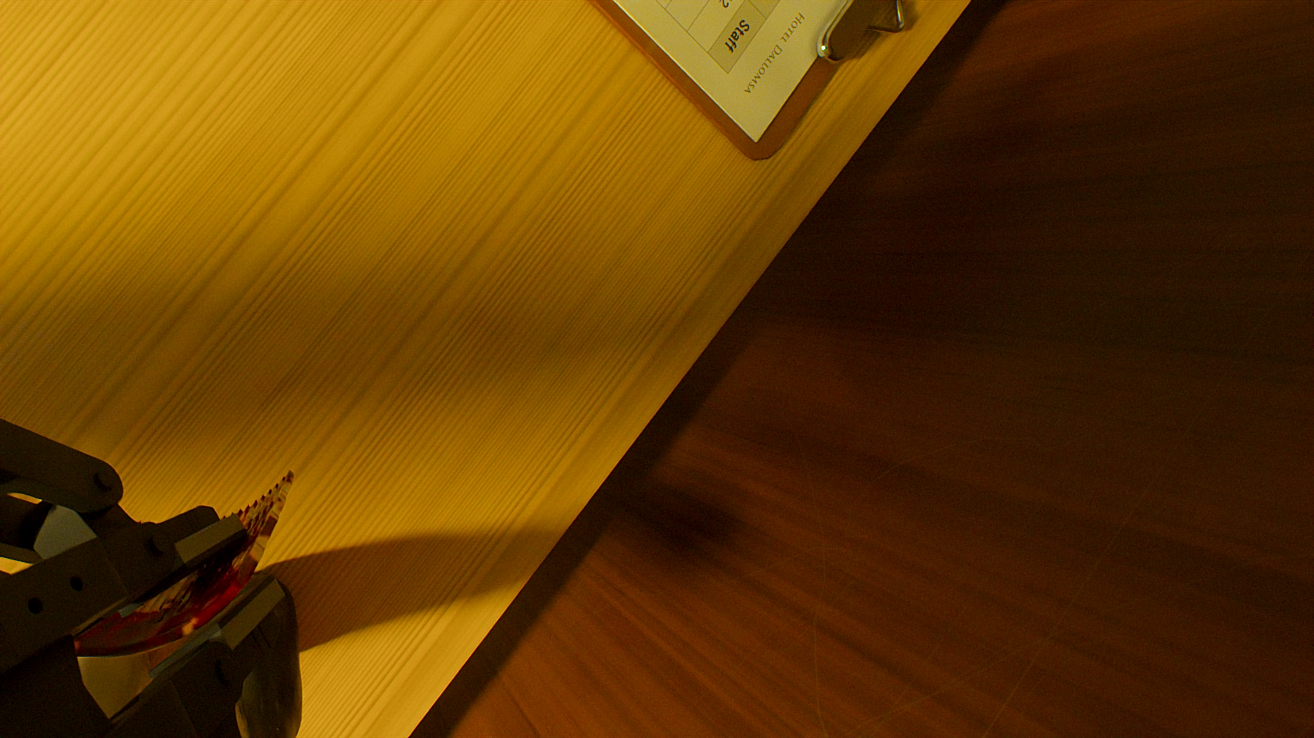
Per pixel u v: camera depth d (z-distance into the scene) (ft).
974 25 1.135
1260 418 0.549
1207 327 0.616
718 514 0.905
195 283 0.787
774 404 0.950
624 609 0.926
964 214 0.905
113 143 0.751
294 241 0.807
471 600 0.912
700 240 0.929
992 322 0.778
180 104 0.762
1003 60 1.030
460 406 0.878
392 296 0.841
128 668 0.734
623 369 0.925
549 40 0.849
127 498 0.797
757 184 0.939
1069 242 0.768
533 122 0.857
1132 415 0.618
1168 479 0.570
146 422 0.792
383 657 0.893
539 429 0.906
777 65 0.909
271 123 0.786
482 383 0.881
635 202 0.901
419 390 0.863
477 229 0.856
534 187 0.867
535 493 0.916
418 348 0.856
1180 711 0.484
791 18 0.906
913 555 0.686
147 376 0.787
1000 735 0.549
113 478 0.391
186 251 0.781
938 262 0.888
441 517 0.889
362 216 0.822
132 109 0.752
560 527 0.930
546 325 0.892
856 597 0.703
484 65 0.834
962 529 0.666
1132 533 0.566
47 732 0.248
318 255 0.815
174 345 0.790
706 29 0.880
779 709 0.691
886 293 0.922
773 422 0.931
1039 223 0.812
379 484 0.865
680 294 0.931
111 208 0.758
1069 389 0.672
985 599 0.615
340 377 0.838
